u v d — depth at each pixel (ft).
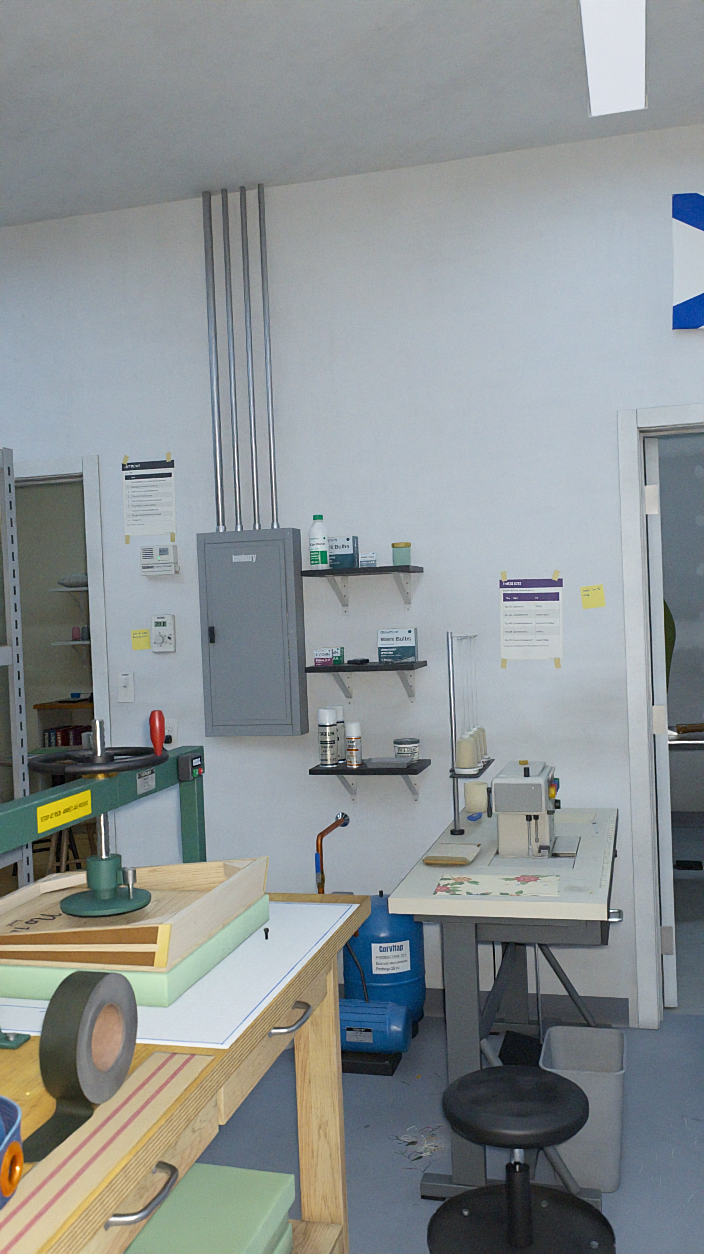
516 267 12.261
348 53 9.938
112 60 9.890
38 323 13.825
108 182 12.637
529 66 10.316
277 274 12.988
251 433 12.963
